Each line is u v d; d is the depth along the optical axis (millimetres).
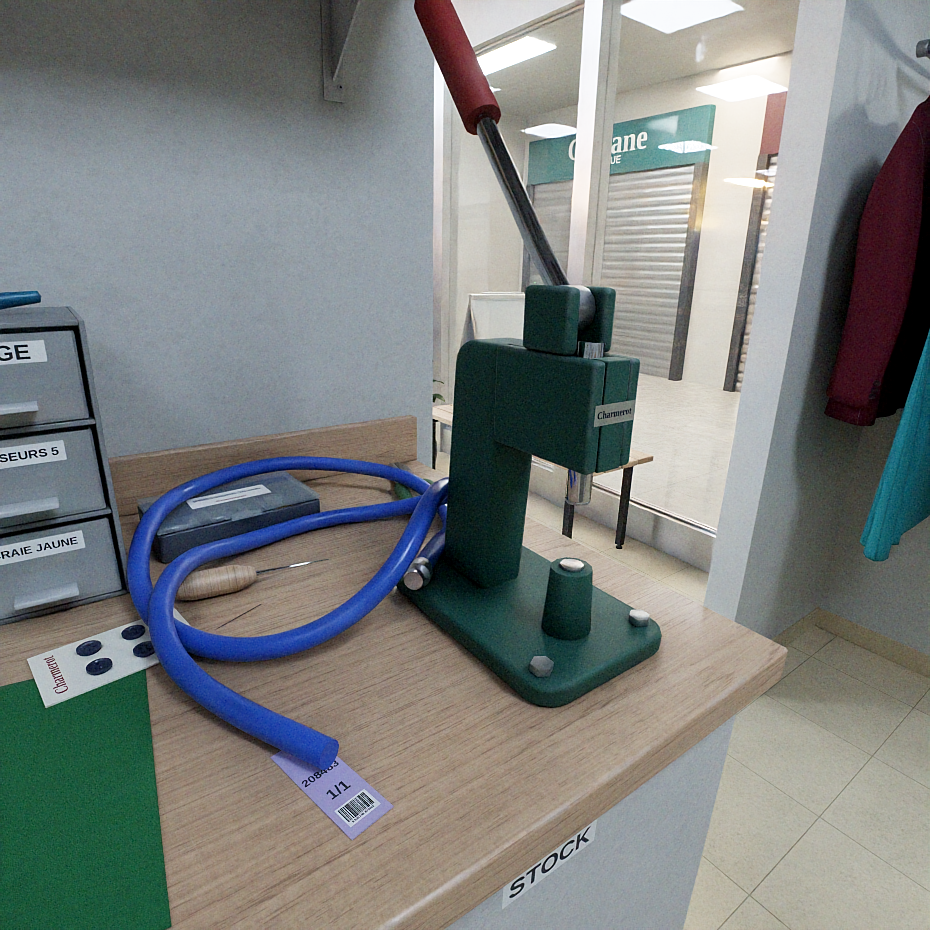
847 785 1364
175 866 244
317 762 289
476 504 425
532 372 352
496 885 262
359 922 225
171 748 306
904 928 1042
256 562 505
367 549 534
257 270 624
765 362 1415
